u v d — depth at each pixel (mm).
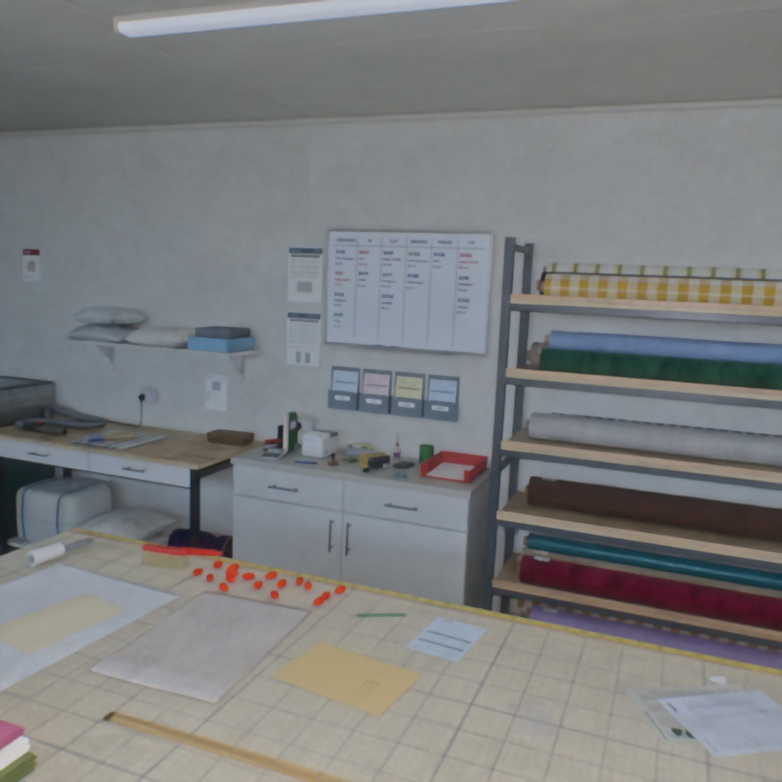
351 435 4142
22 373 4984
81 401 4825
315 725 1573
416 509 3482
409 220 3871
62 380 4863
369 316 4004
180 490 4619
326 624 2036
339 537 3698
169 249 4437
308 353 4176
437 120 3755
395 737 1544
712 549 3082
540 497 3502
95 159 4556
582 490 3442
